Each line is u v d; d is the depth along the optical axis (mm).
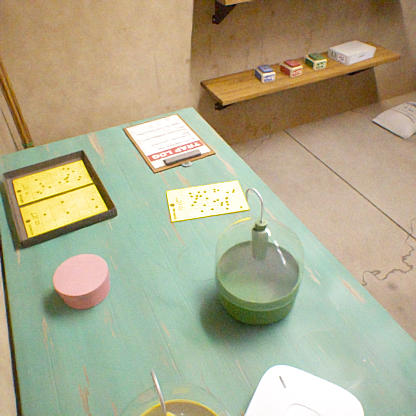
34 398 568
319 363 586
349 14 2281
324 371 577
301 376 531
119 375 587
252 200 860
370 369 576
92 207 855
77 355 613
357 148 2399
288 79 2103
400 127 2475
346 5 2239
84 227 821
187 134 1058
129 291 697
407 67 2725
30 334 644
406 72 2749
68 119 1971
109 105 2014
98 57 1858
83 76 1880
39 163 963
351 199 2065
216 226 806
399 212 1979
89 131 2052
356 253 1797
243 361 594
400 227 1912
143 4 1803
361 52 2194
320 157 2349
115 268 737
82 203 867
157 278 716
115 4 1757
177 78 2079
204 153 992
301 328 630
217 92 2029
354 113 2702
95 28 1781
